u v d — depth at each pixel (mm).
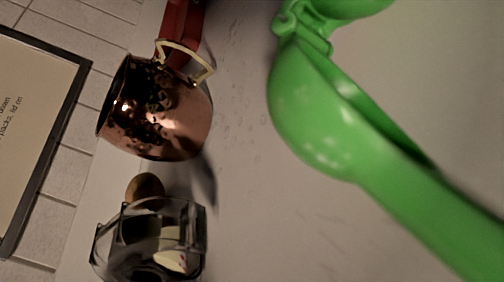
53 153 464
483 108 123
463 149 123
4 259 368
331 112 108
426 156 124
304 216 168
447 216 90
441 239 90
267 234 187
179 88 301
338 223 150
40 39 570
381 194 100
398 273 128
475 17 135
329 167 115
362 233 140
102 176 449
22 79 506
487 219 87
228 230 222
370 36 174
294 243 168
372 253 136
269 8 295
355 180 108
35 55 539
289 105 120
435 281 121
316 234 158
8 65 512
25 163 437
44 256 391
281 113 124
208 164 286
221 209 240
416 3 157
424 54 144
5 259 368
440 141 128
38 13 603
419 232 93
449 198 91
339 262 145
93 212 419
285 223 178
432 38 144
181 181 325
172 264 215
